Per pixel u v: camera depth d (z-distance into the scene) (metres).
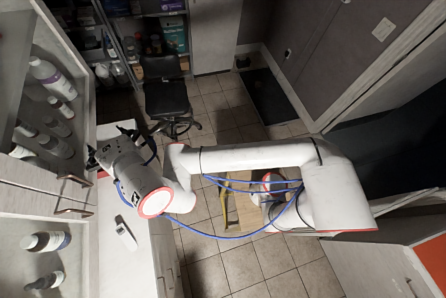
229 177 1.069
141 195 0.345
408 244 0.905
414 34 1.136
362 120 2.202
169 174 0.469
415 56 1.259
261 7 2.335
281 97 2.436
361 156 2.152
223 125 2.240
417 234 0.995
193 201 0.488
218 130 2.203
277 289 1.529
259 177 1.041
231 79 2.601
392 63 1.329
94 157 0.501
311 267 1.615
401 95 1.844
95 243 0.507
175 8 1.700
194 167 0.485
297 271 1.595
